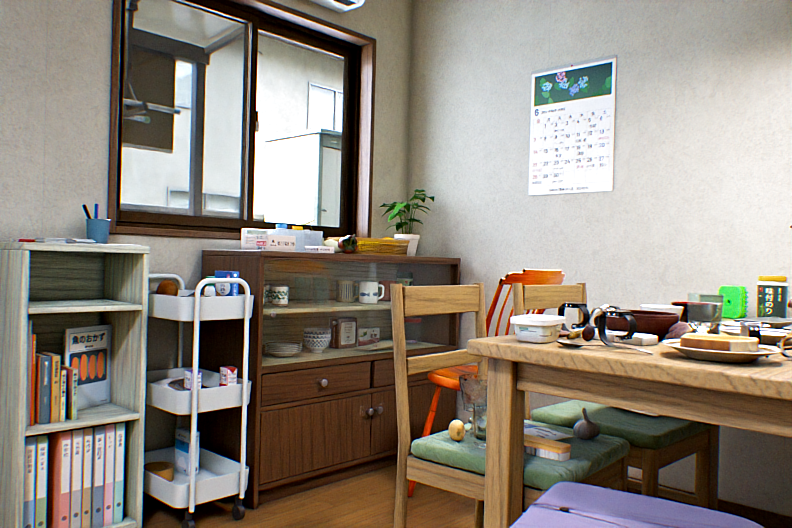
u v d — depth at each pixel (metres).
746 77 2.301
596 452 1.521
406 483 1.600
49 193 2.148
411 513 2.284
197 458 2.358
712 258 2.368
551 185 2.809
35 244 1.840
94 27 2.238
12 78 2.062
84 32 2.215
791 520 2.180
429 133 3.280
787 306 2.204
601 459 1.500
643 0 2.554
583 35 2.723
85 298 2.220
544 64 2.845
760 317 1.953
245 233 2.510
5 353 1.906
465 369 2.606
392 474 2.697
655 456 1.692
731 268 2.324
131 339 2.117
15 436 1.838
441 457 1.516
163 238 2.433
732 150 2.328
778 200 2.228
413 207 3.173
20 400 1.825
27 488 1.871
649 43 2.535
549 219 2.817
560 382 1.279
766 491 2.238
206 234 2.546
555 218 2.798
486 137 3.046
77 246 1.921
